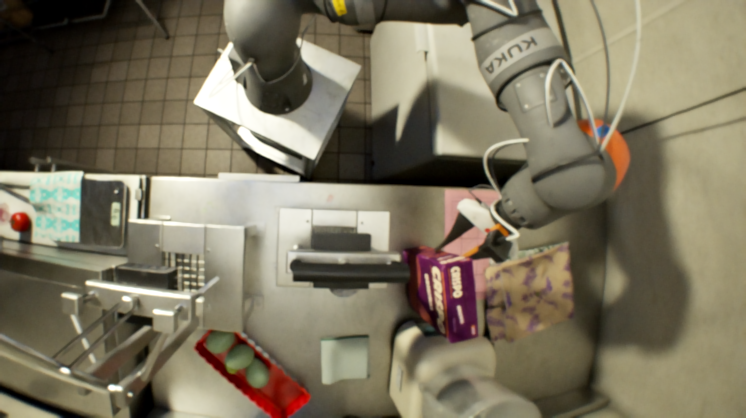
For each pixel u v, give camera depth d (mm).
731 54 296
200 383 656
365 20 497
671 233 473
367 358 653
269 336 667
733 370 251
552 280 640
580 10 735
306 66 906
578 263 672
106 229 675
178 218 695
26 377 512
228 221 693
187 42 1687
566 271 630
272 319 671
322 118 912
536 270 648
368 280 336
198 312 529
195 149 1625
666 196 494
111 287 366
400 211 691
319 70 926
